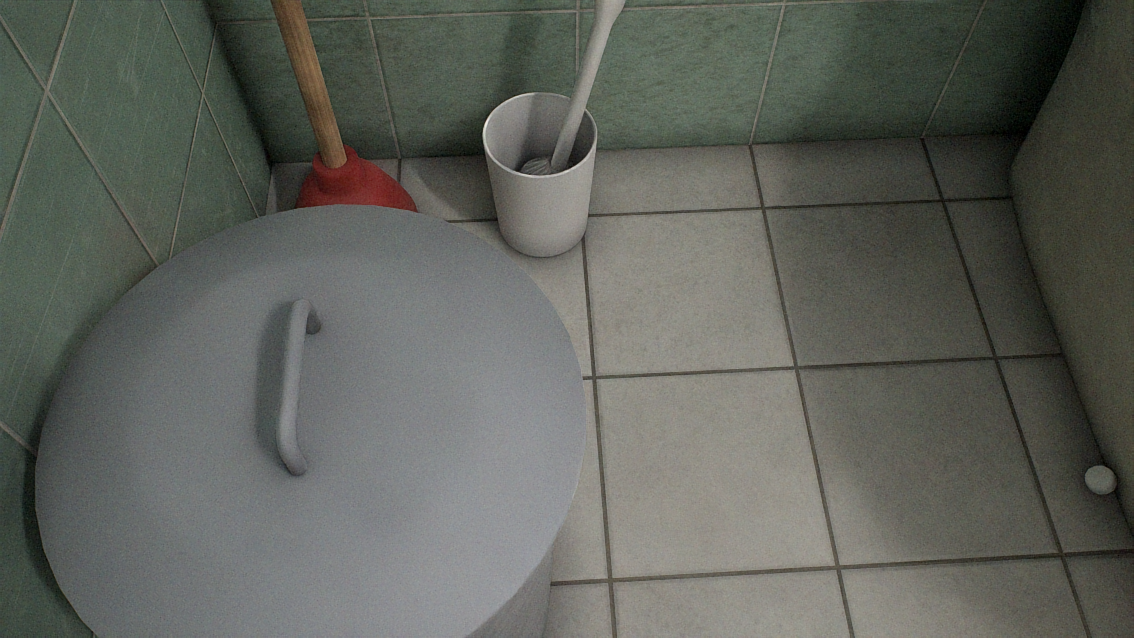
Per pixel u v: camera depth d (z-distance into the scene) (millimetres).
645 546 837
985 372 931
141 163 705
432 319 508
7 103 528
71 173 597
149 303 527
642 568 826
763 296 976
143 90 715
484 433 476
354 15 896
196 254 552
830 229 1022
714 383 922
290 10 753
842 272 992
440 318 509
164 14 764
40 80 565
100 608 446
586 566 827
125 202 675
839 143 1087
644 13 915
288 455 442
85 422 488
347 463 463
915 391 919
